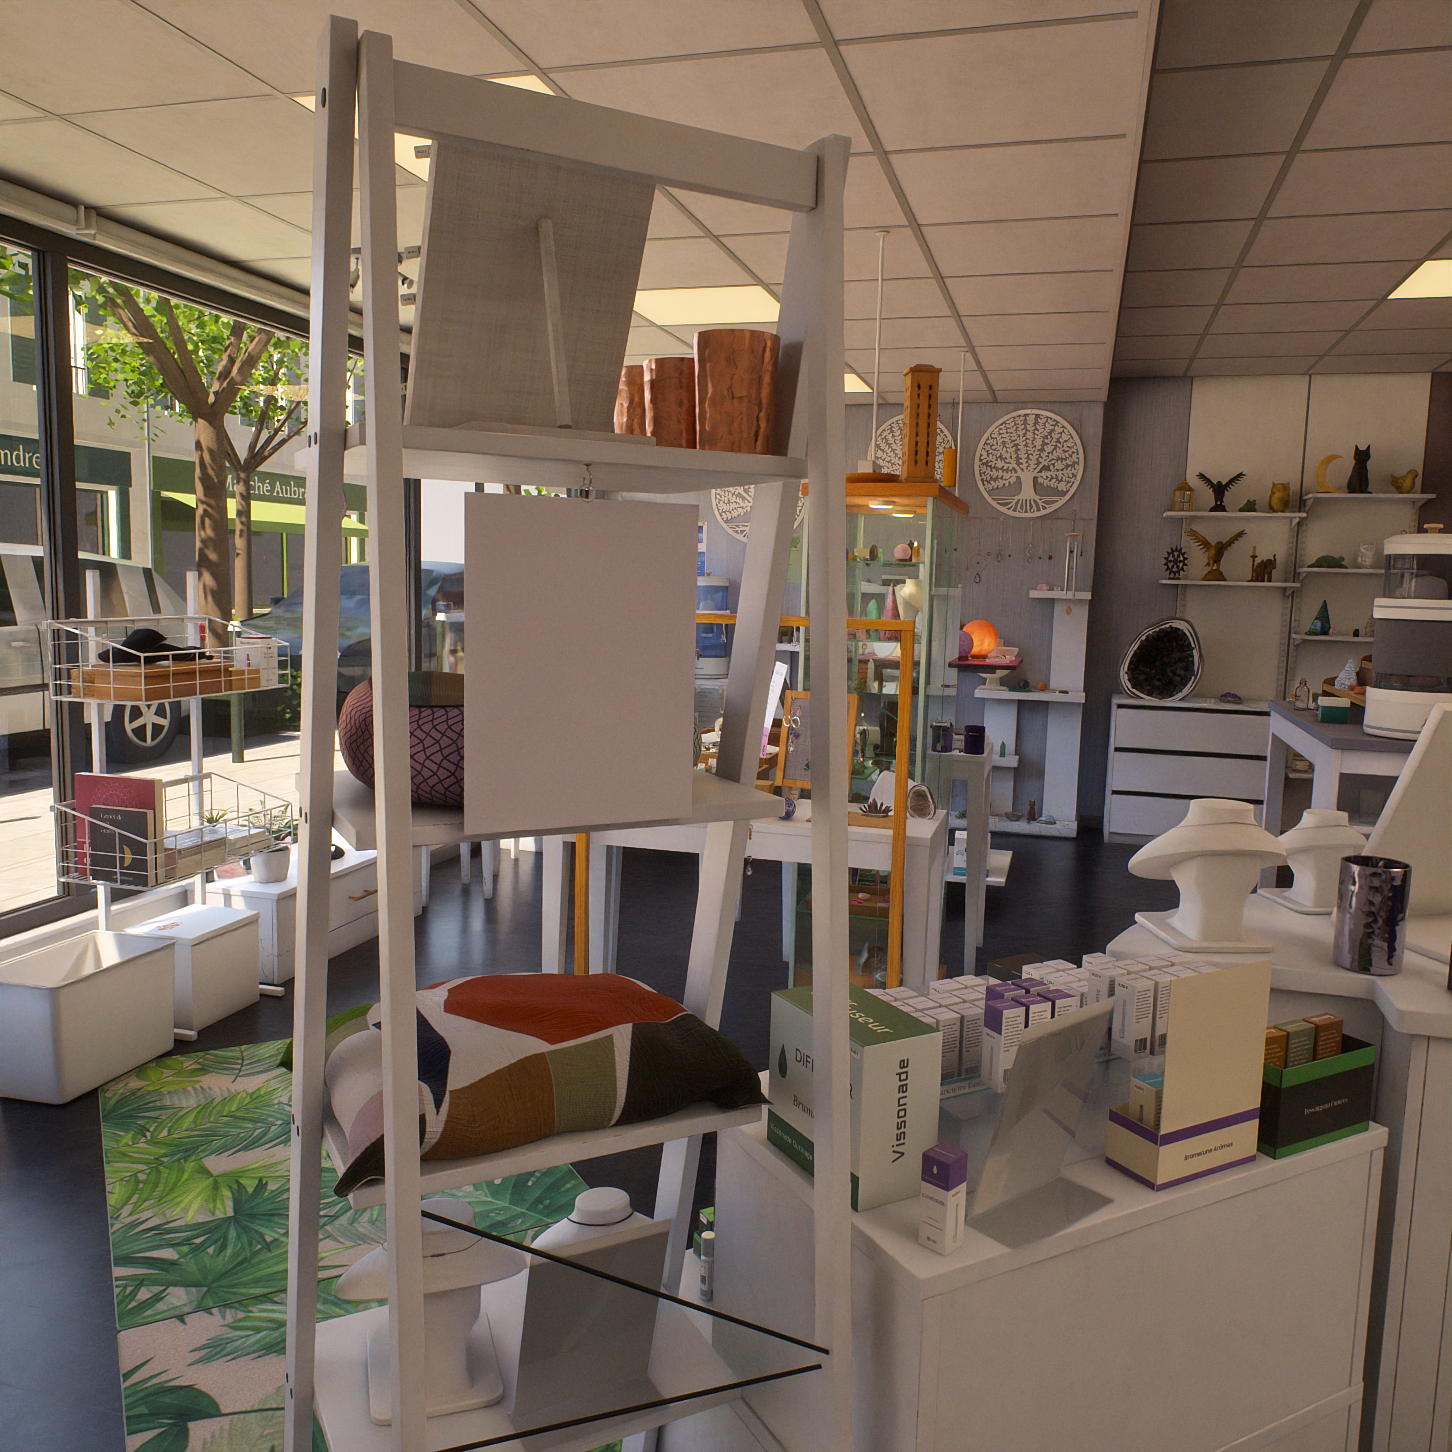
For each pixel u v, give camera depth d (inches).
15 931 136.56
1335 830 69.83
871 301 171.95
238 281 160.24
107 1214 100.50
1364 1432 58.88
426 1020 47.99
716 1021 52.96
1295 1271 51.98
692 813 44.09
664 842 117.57
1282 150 124.77
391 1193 35.47
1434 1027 54.32
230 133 111.74
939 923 123.85
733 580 284.41
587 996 50.48
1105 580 267.13
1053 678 265.17
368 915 176.07
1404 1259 56.16
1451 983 57.13
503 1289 56.76
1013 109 101.18
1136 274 175.57
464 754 39.05
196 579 149.43
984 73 94.21
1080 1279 45.39
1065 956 177.59
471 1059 44.90
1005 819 267.91
